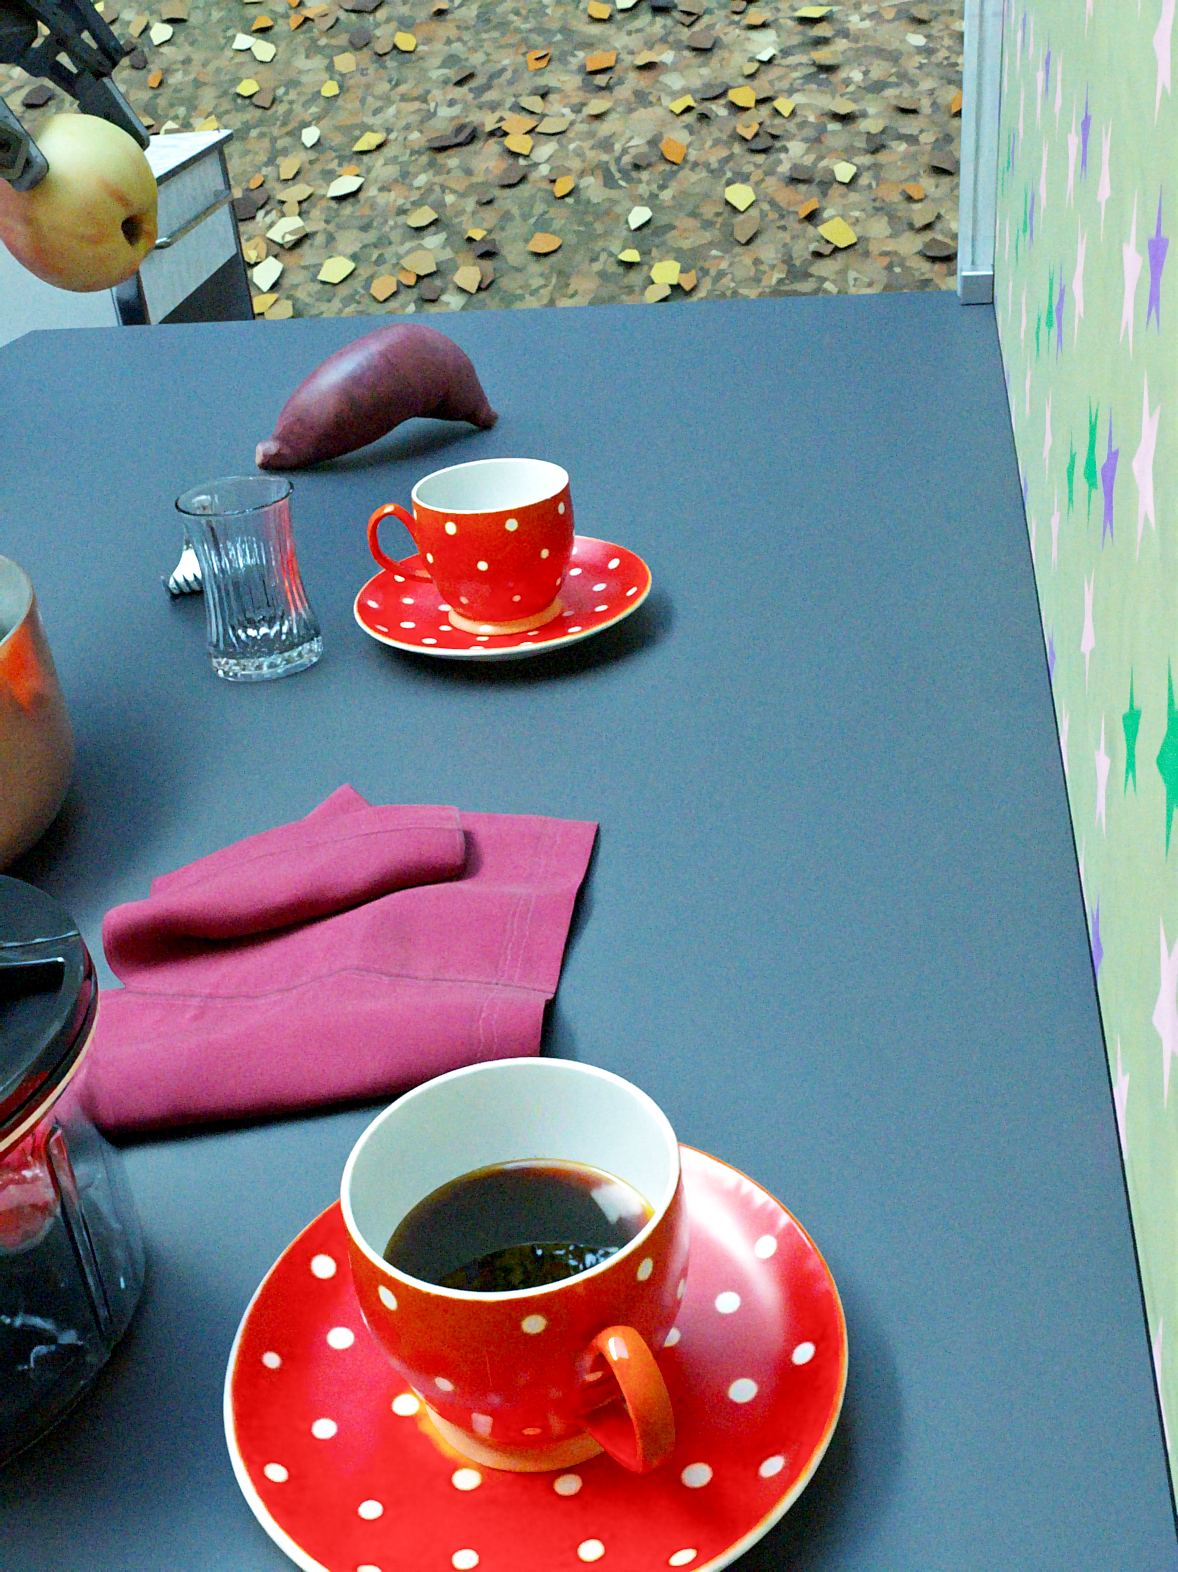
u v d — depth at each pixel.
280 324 1.502
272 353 1.406
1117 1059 0.484
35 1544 0.385
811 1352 0.394
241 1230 0.471
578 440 1.111
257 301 4.031
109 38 0.817
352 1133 0.504
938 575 0.852
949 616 0.805
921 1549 0.364
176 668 0.830
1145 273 0.452
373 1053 0.514
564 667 0.791
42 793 0.650
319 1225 0.440
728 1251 0.430
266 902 0.590
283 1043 0.517
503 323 1.430
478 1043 0.514
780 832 0.639
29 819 0.642
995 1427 0.391
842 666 0.766
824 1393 0.379
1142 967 0.435
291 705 0.780
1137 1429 0.387
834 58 4.299
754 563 0.888
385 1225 0.396
